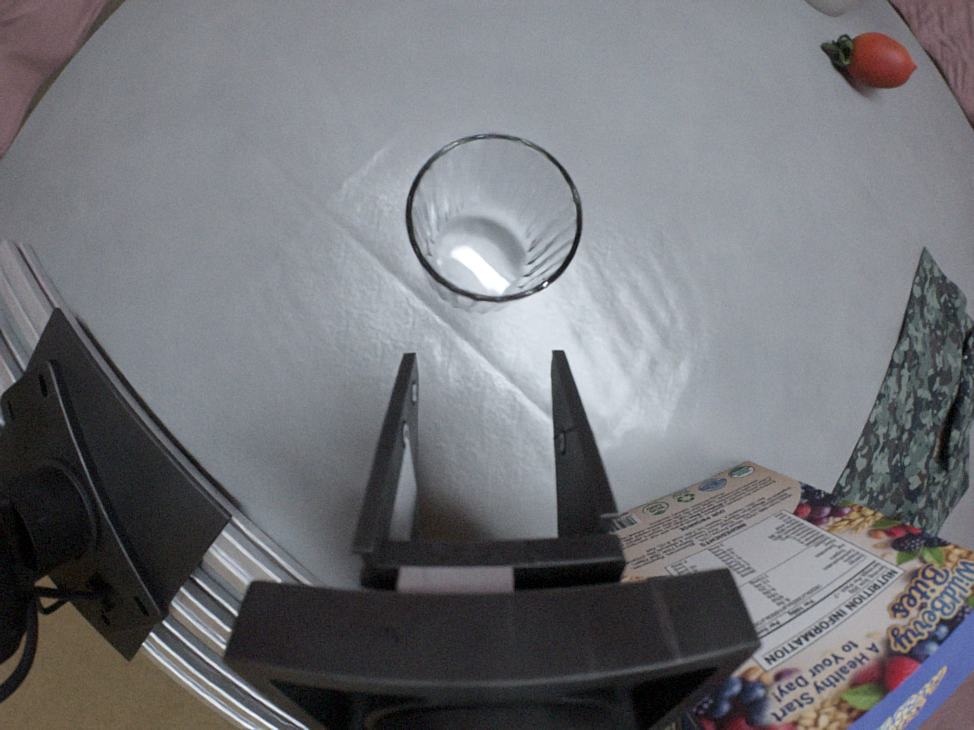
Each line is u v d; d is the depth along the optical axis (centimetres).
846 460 28.9
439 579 7.9
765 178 26.8
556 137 25.2
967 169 30.0
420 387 25.2
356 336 24.7
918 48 28.7
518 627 6.7
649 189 25.9
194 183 23.0
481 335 25.4
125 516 20.2
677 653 6.0
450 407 25.4
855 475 28.9
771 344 27.4
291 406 24.5
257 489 24.5
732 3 25.9
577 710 6.5
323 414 24.7
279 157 23.6
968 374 28.4
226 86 22.8
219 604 23.4
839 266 27.8
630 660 6.0
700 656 5.8
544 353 25.8
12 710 23.2
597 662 6.0
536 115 25.0
